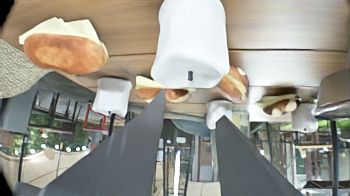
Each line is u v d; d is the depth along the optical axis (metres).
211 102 0.464
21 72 0.605
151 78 0.350
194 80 0.176
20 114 1.144
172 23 0.140
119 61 0.287
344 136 2.847
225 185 0.098
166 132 2.277
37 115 4.848
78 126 7.016
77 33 0.199
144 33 0.211
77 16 0.183
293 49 0.222
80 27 0.190
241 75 0.243
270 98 0.394
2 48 0.562
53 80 2.497
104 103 0.334
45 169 4.265
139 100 0.523
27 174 3.627
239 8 0.163
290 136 6.585
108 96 0.340
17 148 3.983
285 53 0.230
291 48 0.217
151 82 0.330
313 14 0.156
